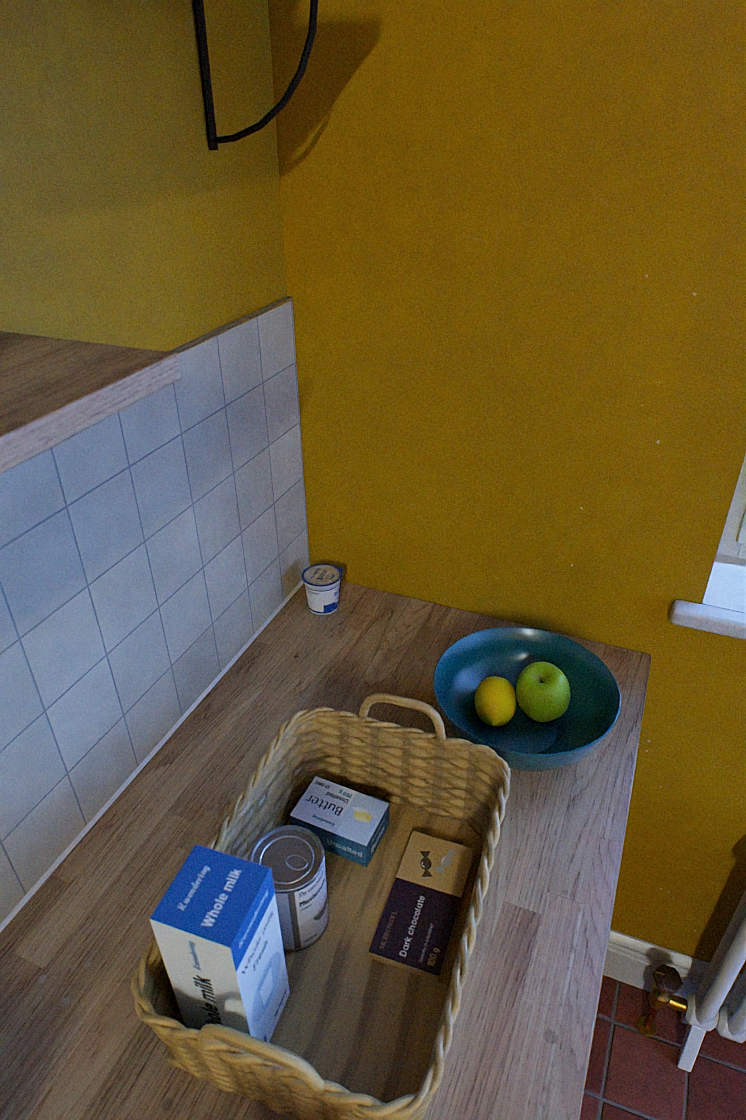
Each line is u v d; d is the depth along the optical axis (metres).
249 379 1.015
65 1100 0.633
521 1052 0.666
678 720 1.192
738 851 1.285
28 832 0.782
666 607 1.096
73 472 0.739
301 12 0.877
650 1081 1.417
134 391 0.519
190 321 0.880
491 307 0.972
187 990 0.608
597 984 0.718
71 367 0.527
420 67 0.858
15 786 0.750
